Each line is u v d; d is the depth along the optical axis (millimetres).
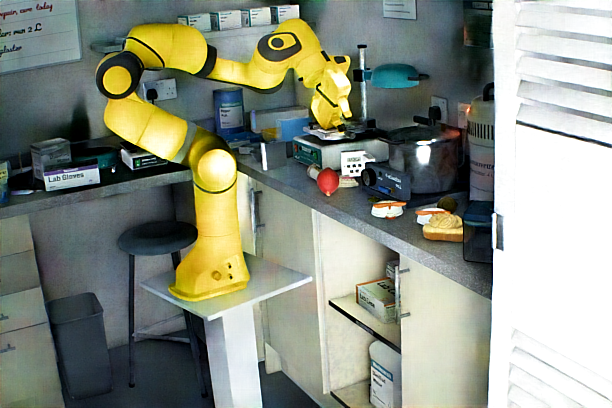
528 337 1533
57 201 2684
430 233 2034
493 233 1533
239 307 2006
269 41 1931
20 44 2976
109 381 3193
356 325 2789
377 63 2987
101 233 3413
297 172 2755
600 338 1335
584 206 1302
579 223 1322
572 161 1303
